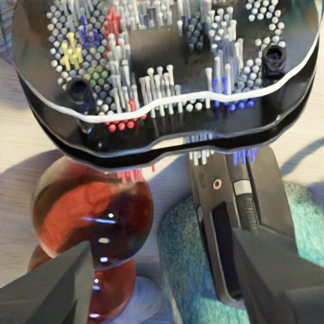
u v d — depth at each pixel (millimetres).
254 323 192
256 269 179
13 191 648
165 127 397
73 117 404
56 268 194
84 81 367
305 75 406
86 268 210
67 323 195
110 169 406
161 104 396
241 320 612
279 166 672
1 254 726
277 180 608
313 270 174
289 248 584
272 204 586
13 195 653
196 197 609
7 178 633
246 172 589
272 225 573
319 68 577
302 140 646
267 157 617
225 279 566
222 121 396
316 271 173
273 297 161
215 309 626
